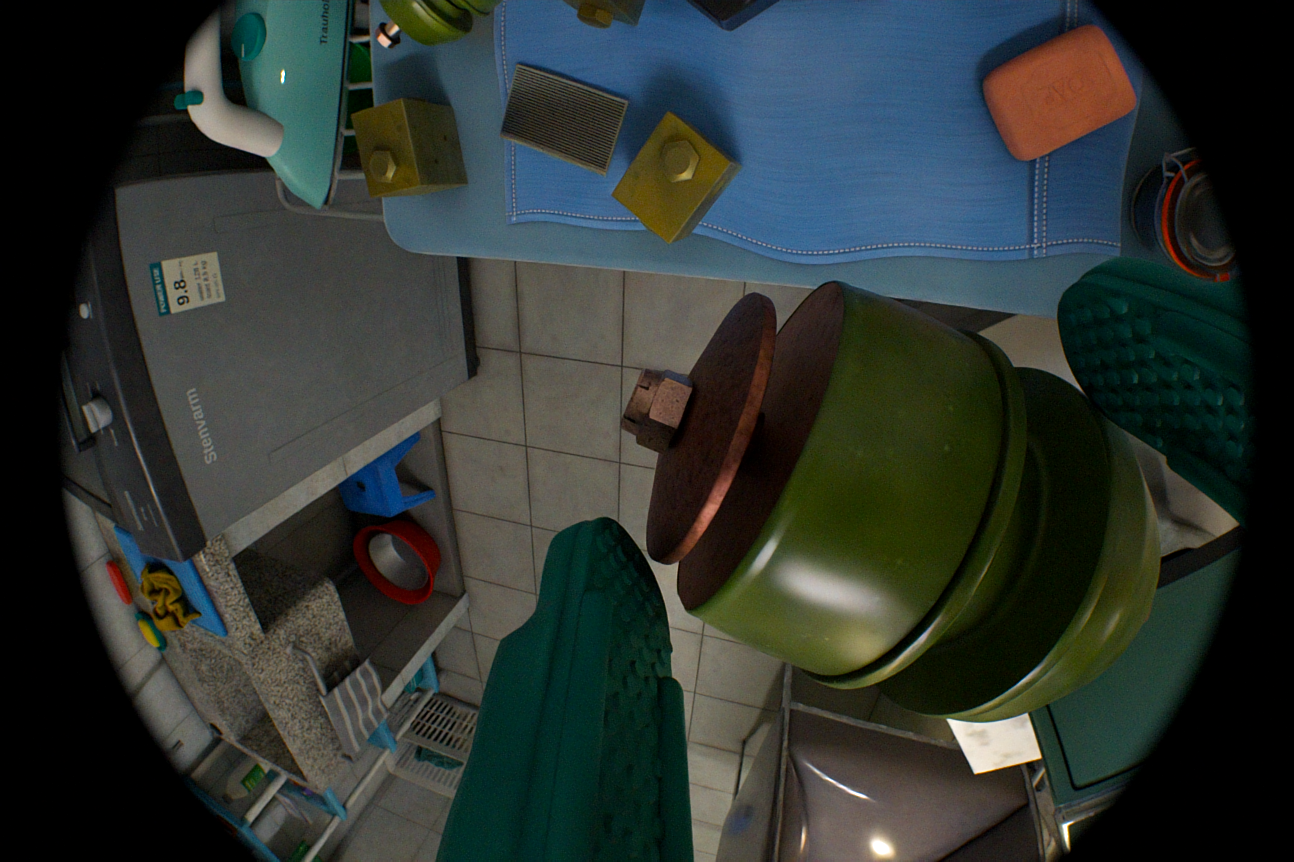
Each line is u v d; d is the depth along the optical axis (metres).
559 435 1.527
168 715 1.199
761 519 0.077
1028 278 0.348
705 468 0.083
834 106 0.337
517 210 0.422
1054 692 0.077
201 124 0.342
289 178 0.433
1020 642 0.079
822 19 0.317
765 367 0.081
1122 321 0.069
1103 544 0.071
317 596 1.185
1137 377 0.071
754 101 0.349
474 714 2.258
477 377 1.520
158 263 0.617
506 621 1.926
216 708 1.224
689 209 0.328
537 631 0.071
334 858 1.875
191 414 0.704
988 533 0.069
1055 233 0.329
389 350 1.117
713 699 1.811
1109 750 0.267
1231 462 0.055
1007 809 1.107
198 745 1.296
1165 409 0.067
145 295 0.607
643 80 0.361
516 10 0.359
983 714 0.085
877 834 1.166
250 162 1.294
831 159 0.351
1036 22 0.282
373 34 0.394
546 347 1.422
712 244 0.397
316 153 0.439
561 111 0.376
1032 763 1.529
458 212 0.439
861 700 1.642
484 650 2.038
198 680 1.171
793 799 1.099
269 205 0.775
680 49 0.346
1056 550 0.080
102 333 0.553
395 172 0.366
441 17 0.324
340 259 0.943
